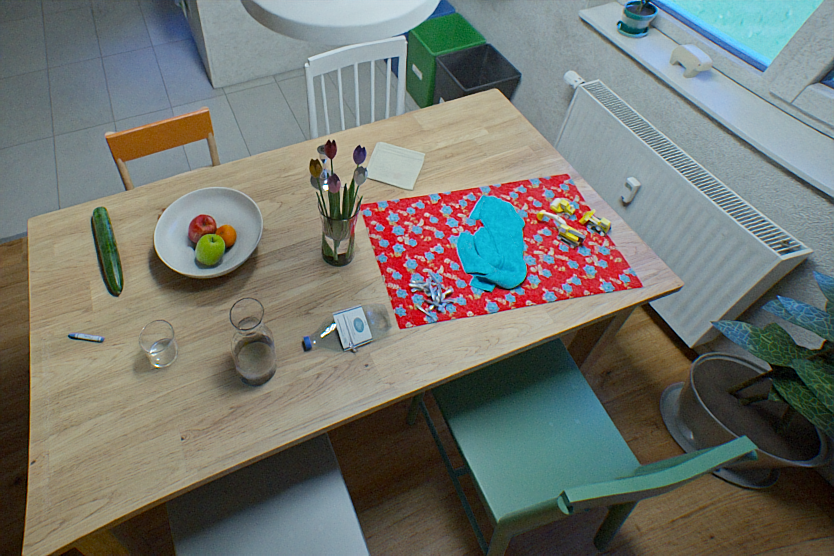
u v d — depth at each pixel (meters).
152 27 3.709
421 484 1.870
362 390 1.349
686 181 1.850
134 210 1.731
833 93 1.686
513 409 1.590
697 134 1.917
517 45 2.674
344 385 1.358
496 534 1.434
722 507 1.863
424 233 1.649
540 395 1.616
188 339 1.443
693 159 1.911
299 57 3.331
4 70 3.411
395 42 2.100
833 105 1.676
